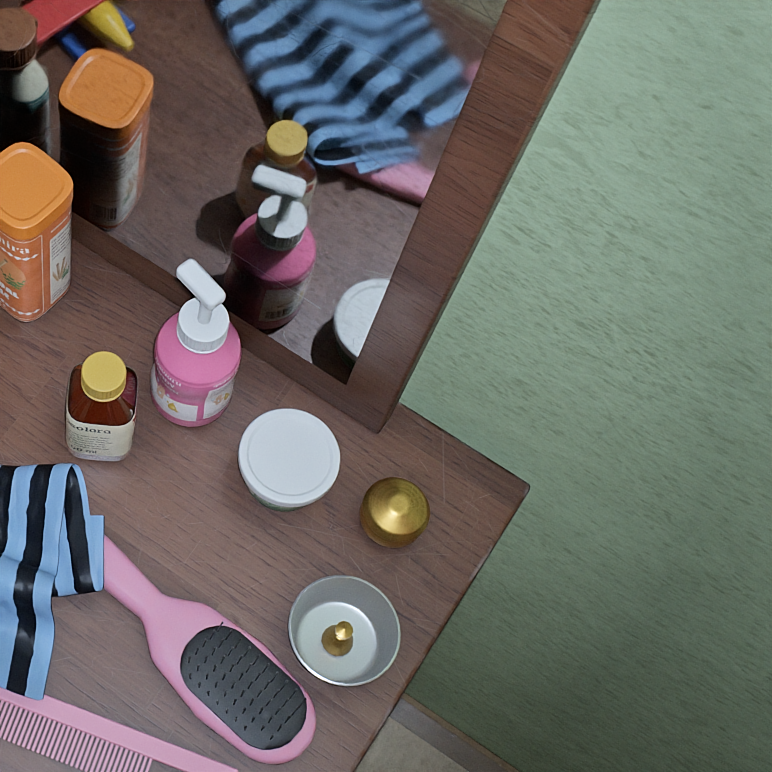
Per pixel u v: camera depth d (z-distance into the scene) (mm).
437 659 1562
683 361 921
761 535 1013
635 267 881
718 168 778
